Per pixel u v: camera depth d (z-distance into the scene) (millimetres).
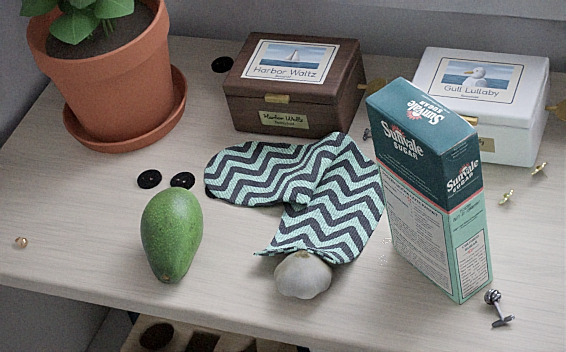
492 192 1040
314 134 1125
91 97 1125
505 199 1015
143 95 1142
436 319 948
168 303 1017
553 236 989
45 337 1294
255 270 1025
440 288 965
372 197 1058
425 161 866
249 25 1283
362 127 1136
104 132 1169
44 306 1285
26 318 1255
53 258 1085
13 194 1162
